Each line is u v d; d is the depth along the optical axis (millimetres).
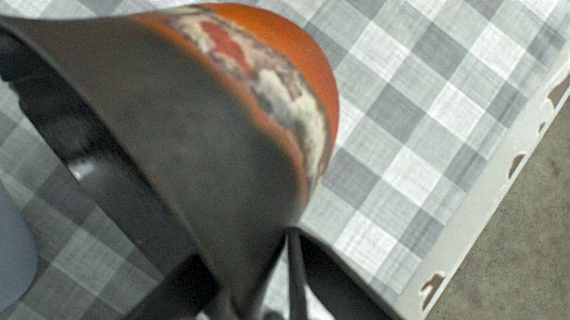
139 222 187
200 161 88
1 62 130
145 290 190
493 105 216
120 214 187
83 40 89
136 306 92
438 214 209
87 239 188
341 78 207
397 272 204
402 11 213
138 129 79
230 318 60
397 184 207
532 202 1210
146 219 187
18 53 127
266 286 114
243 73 108
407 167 208
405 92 210
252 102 106
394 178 207
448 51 215
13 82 141
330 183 203
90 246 188
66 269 186
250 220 98
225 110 99
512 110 217
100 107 76
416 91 211
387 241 205
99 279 188
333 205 203
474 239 212
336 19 209
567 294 1205
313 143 124
